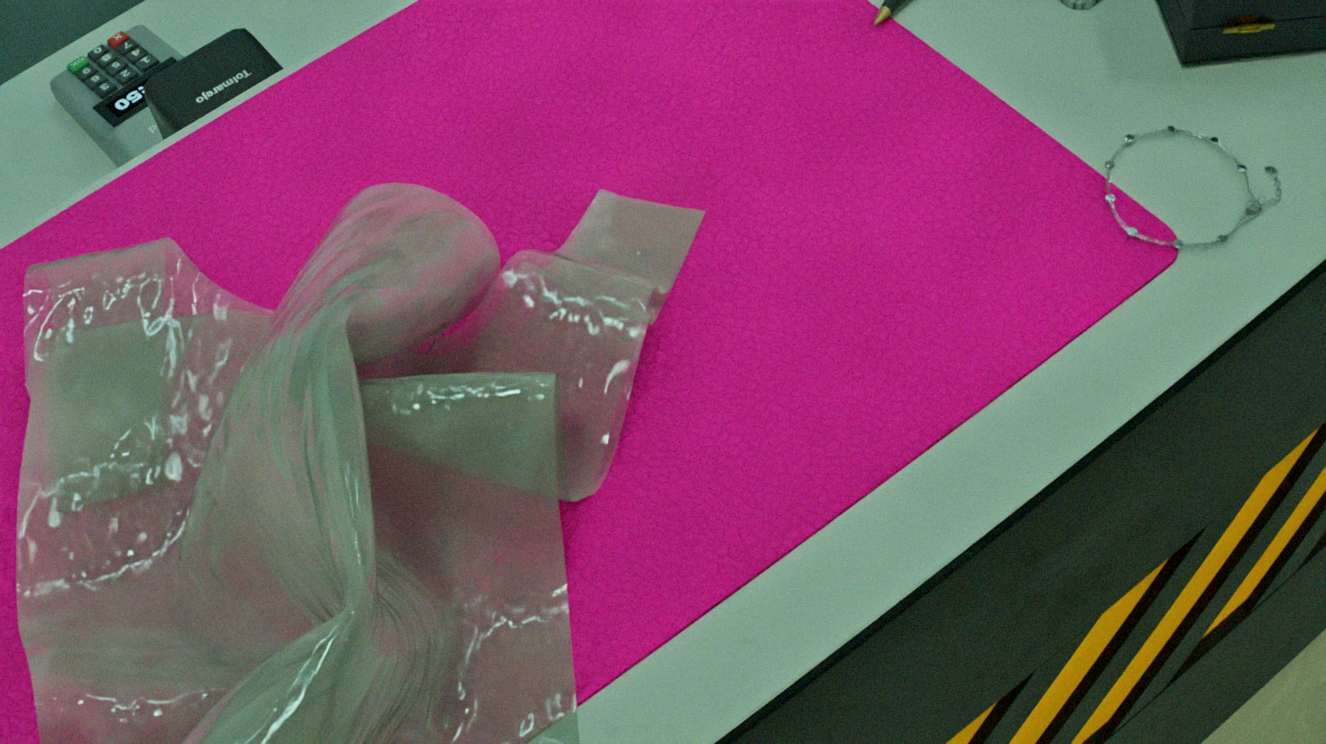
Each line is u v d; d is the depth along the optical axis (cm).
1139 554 65.8
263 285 64.5
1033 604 61.4
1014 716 68.7
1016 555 57.3
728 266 62.5
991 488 56.1
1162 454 60.4
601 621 54.5
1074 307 59.7
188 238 66.4
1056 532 58.4
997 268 61.1
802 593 54.6
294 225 66.2
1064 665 68.7
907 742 62.2
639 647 53.8
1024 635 63.0
